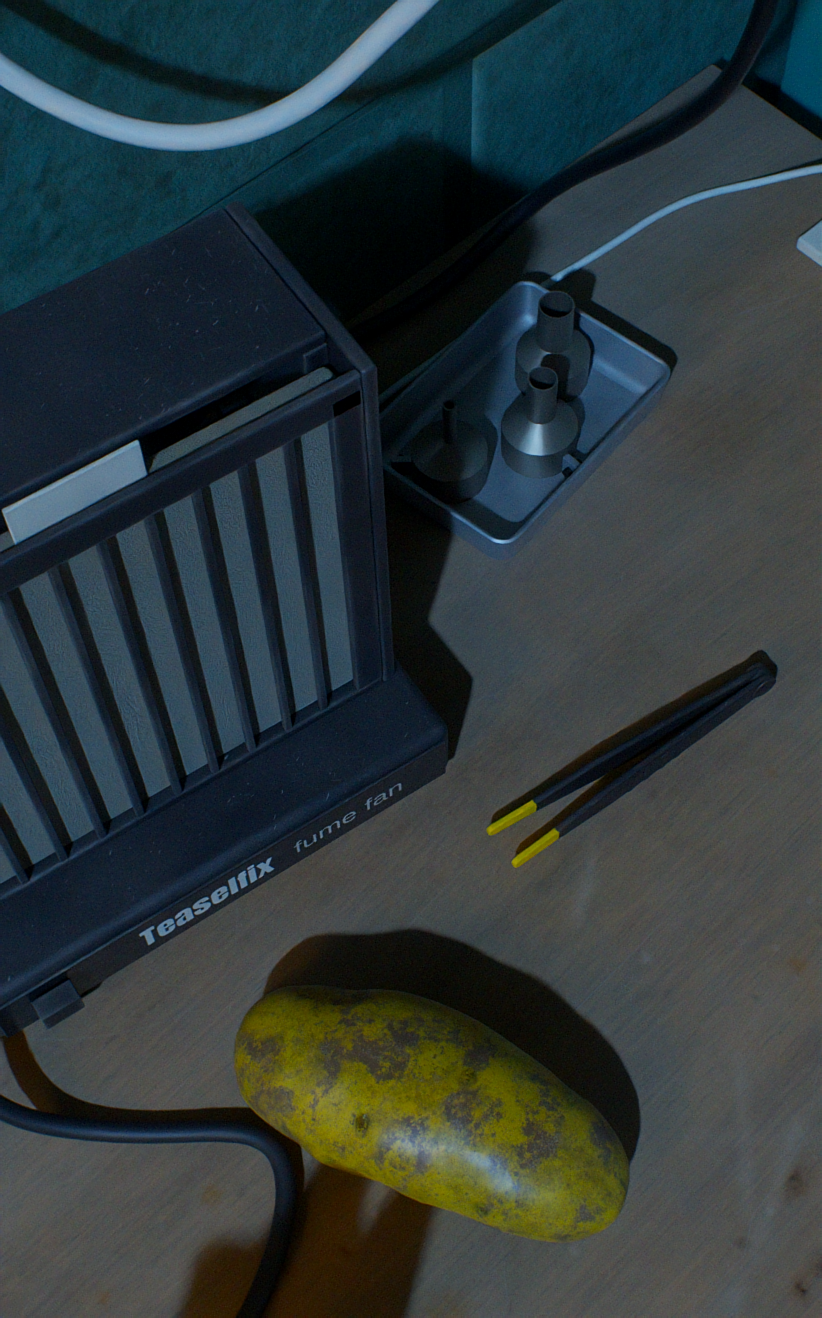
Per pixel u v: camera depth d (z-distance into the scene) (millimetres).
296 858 482
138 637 404
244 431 365
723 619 531
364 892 489
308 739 478
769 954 480
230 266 386
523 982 476
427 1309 436
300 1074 434
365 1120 427
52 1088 463
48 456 362
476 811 501
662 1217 447
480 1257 442
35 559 355
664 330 584
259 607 425
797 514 549
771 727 513
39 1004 448
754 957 479
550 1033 470
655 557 541
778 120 629
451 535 546
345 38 525
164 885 458
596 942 482
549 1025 471
